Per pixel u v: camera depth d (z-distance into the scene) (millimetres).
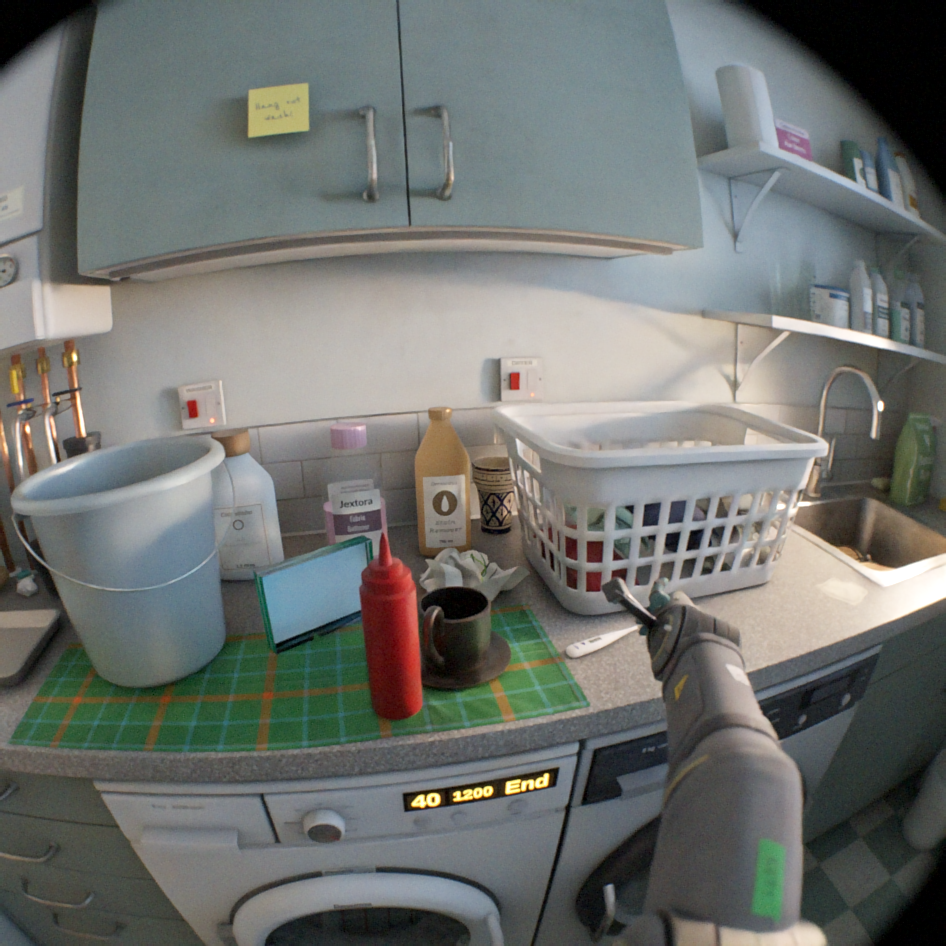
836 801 922
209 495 648
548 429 947
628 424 964
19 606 832
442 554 874
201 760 528
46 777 566
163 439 737
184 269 792
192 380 967
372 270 943
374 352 1000
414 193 621
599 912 741
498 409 895
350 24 506
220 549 892
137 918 710
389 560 535
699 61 804
